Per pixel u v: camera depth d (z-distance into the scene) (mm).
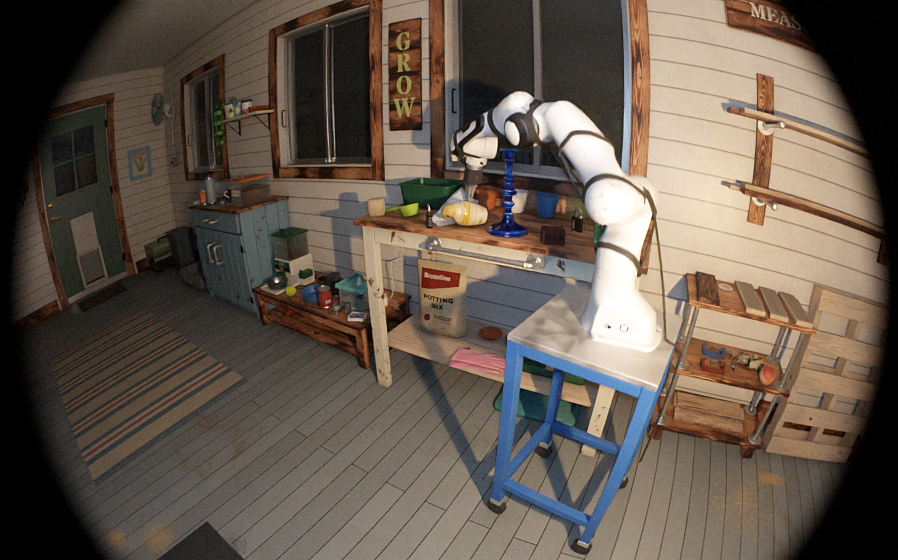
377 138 2030
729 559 868
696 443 1456
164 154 3512
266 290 2372
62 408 1426
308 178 2404
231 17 2286
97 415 1466
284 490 1311
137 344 2188
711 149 1262
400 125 1933
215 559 943
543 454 1497
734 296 1268
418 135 1924
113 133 2803
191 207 2581
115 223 3144
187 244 3463
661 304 1614
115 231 3164
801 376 1155
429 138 1901
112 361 1959
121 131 2901
